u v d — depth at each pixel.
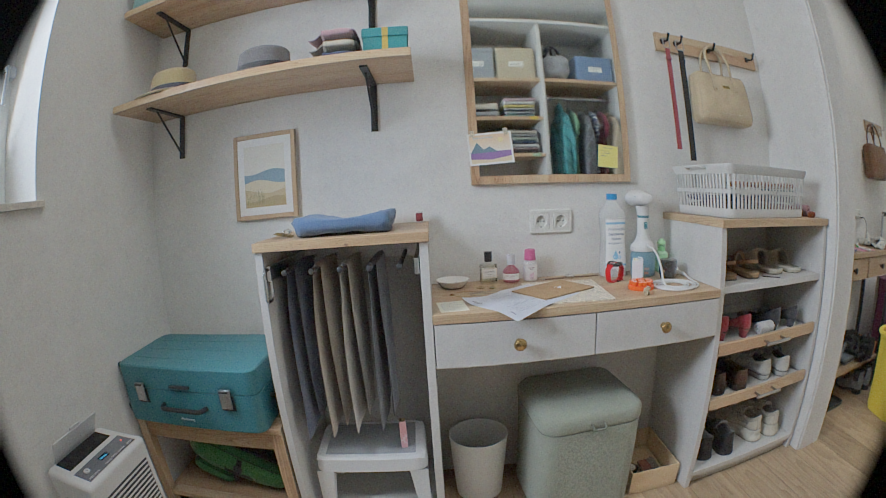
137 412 1.102
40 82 0.699
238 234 1.462
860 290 1.568
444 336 1.126
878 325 1.443
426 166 1.450
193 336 1.391
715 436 1.359
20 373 0.642
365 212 1.466
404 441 1.307
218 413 1.105
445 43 1.385
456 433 1.505
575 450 1.199
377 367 1.208
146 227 1.376
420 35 1.378
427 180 1.457
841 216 1.063
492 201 1.474
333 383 1.284
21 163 0.731
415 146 1.438
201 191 1.433
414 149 1.440
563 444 1.191
